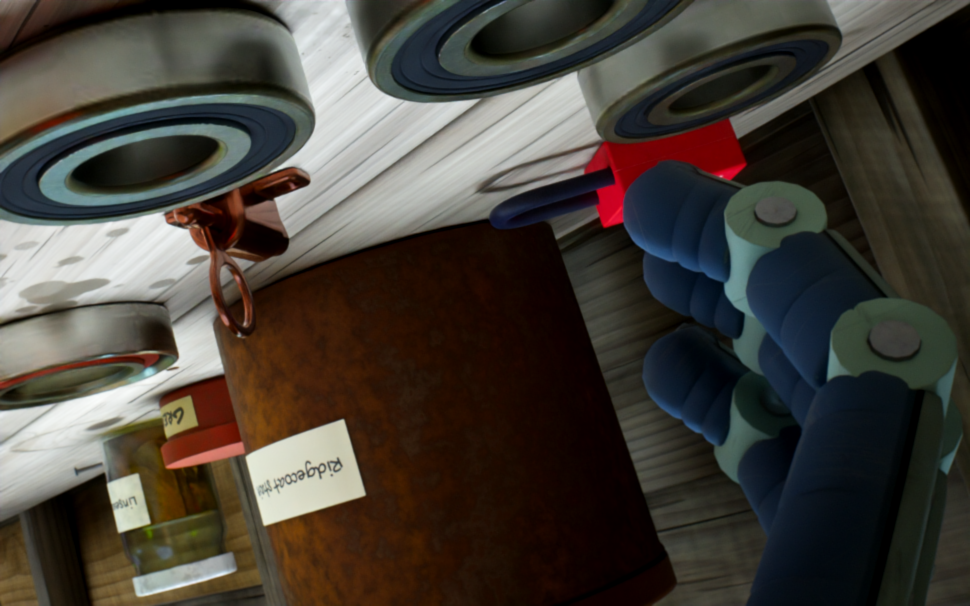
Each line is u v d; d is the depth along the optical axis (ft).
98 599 3.911
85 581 4.019
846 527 0.309
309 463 1.446
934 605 1.494
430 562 1.352
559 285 1.611
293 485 1.459
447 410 1.422
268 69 0.730
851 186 1.467
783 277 0.406
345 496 1.408
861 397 0.348
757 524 1.760
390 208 1.356
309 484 1.441
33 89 0.679
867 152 1.449
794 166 1.733
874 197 1.439
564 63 0.842
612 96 0.997
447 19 0.700
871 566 0.299
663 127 1.110
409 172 1.237
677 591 1.878
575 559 1.373
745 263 0.427
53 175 0.737
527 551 1.359
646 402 1.938
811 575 0.300
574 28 0.800
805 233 0.418
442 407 1.423
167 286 1.389
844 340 0.371
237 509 3.090
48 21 0.690
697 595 1.842
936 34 1.510
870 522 0.310
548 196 1.341
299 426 1.467
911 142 1.399
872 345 0.365
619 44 0.838
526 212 1.422
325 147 1.069
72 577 3.997
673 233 0.449
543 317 1.540
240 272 1.046
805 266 0.404
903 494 0.318
